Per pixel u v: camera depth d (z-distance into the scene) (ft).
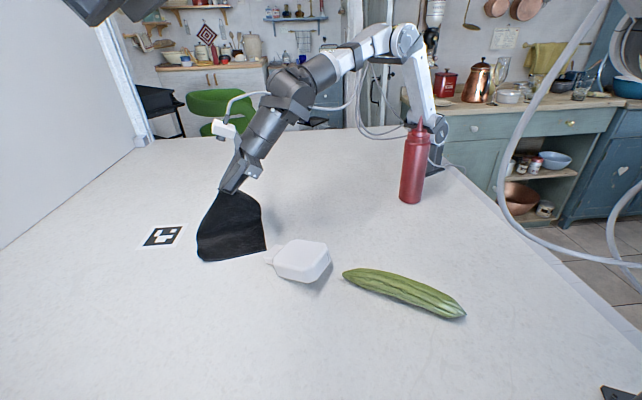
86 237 1.968
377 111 4.638
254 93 1.537
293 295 1.500
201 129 7.941
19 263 1.763
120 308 1.459
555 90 5.085
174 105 5.394
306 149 3.250
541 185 6.314
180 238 1.932
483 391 1.090
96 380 1.161
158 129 9.009
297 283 1.569
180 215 2.170
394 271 1.626
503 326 1.318
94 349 1.274
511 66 5.313
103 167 2.876
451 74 4.904
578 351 1.211
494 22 4.893
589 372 1.138
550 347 1.229
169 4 9.336
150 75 8.763
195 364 1.206
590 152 5.207
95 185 2.628
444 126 2.401
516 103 4.625
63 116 2.442
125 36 7.566
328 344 1.266
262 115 1.556
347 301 1.459
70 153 2.485
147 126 3.526
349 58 1.659
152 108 5.424
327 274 1.620
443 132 2.430
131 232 2.004
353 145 3.318
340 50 1.680
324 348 1.251
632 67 0.583
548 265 1.635
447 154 4.866
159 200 2.368
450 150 4.831
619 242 5.749
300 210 2.186
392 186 2.467
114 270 1.691
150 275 1.649
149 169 2.897
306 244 1.645
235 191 1.723
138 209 2.258
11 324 1.395
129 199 2.395
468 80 4.658
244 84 9.581
